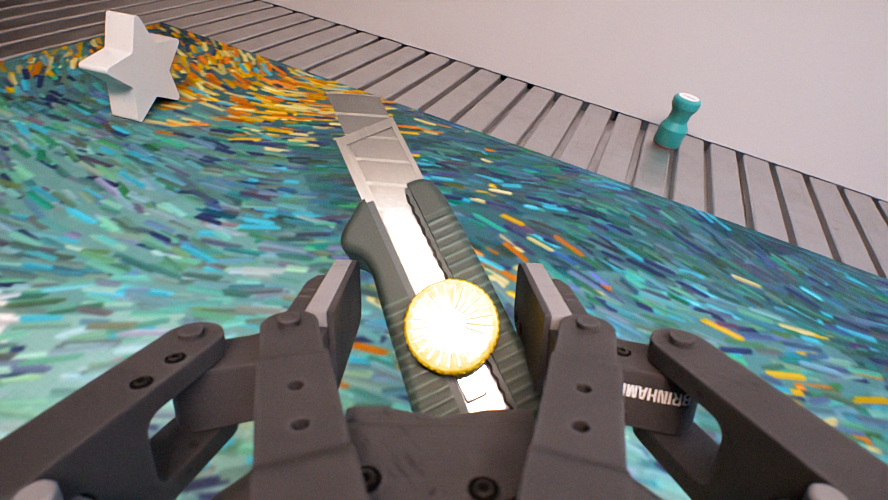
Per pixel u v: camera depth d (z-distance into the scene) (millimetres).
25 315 235
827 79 468
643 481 219
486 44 602
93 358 224
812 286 360
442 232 140
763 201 458
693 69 516
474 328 120
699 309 319
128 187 326
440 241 139
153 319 246
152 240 290
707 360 87
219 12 643
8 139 347
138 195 321
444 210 143
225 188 342
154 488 76
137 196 320
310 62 551
